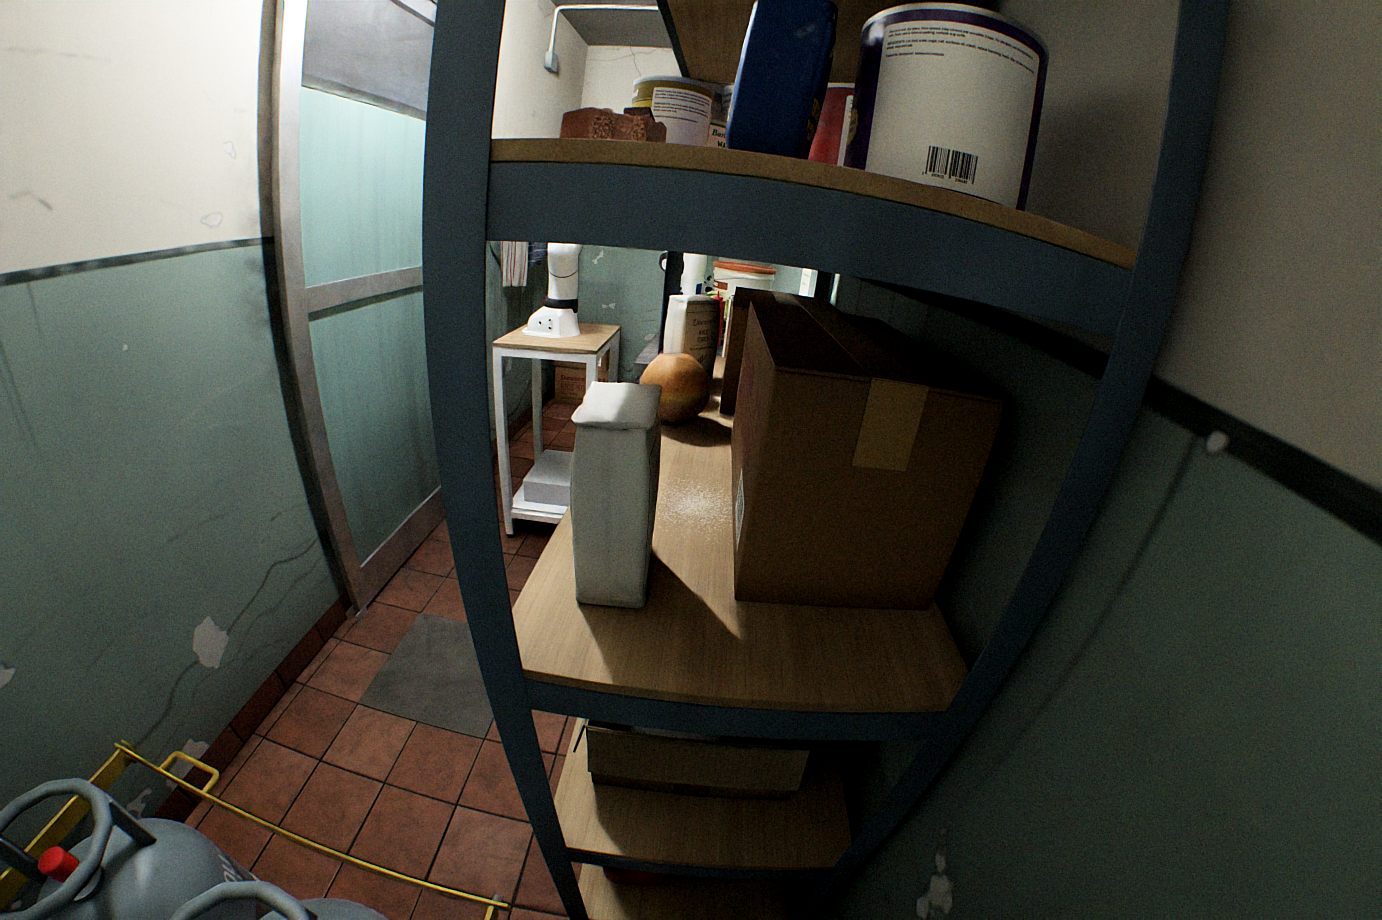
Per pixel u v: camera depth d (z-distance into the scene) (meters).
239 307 0.850
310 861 0.690
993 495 0.444
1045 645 0.327
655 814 0.563
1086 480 0.268
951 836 0.374
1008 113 0.267
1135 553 0.255
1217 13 0.149
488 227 0.217
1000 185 0.289
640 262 3.350
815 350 0.433
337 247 1.120
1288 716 0.132
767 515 0.417
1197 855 0.150
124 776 0.521
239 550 0.914
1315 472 0.142
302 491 1.150
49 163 0.361
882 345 0.509
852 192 0.212
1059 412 0.355
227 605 0.867
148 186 0.551
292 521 1.111
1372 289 0.115
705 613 0.437
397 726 1.076
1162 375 0.247
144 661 0.620
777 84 0.291
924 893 0.382
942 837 0.388
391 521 1.589
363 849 0.759
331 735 0.986
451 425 0.259
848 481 0.404
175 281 0.664
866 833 0.459
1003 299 0.228
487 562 0.298
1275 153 0.153
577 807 0.554
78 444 0.500
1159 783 0.190
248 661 0.920
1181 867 0.155
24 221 0.349
